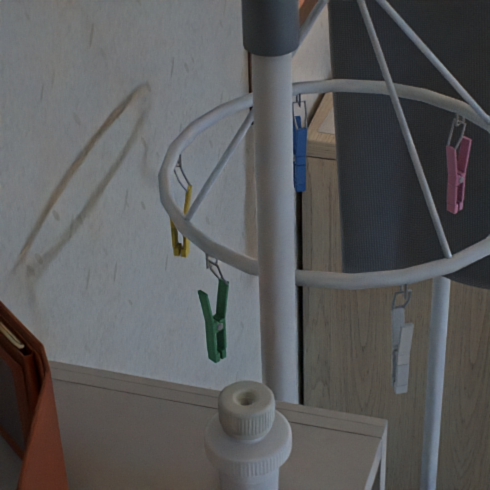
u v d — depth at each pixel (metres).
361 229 1.702
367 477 0.846
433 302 1.938
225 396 0.783
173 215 1.084
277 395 0.992
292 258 0.931
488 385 2.114
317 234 2.048
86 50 1.173
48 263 1.158
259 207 0.906
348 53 1.589
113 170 1.278
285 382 0.986
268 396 0.782
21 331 0.803
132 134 1.313
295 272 1.015
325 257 2.068
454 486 2.254
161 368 1.506
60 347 1.211
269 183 0.889
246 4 0.819
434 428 2.067
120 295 1.345
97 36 1.192
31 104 1.079
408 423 2.206
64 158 1.160
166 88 1.391
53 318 1.186
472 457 2.207
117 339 1.354
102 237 1.274
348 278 1.008
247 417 0.770
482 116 1.177
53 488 0.775
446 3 1.519
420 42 1.100
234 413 0.771
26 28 1.050
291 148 0.882
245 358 1.867
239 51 1.629
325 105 2.040
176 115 1.434
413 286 2.050
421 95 1.234
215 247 1.045
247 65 1.671
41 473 0.743
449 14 1.525
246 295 1.824
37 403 0.756
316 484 0.842
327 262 2.072
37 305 1.148
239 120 1.671
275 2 0.811
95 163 1.231
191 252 1.555
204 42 1.492
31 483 0.717
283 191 0.893
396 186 1.667
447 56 1.554
